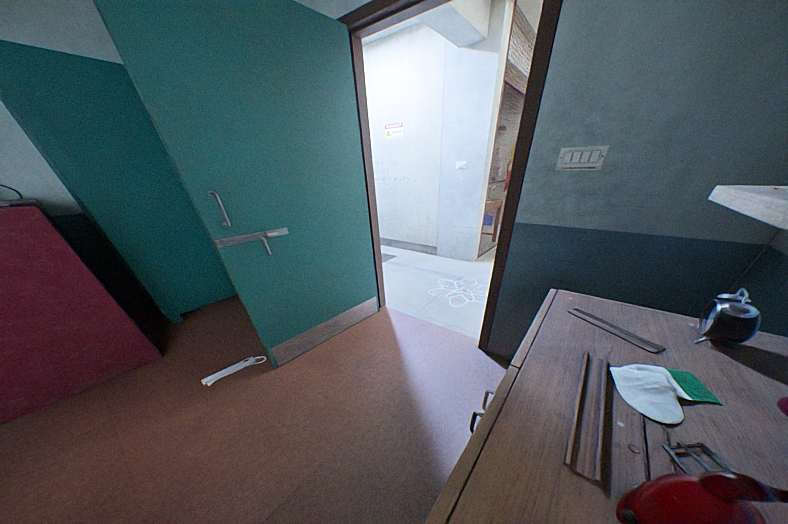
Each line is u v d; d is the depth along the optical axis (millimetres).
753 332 434
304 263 1286
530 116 851
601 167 802
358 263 1575
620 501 252
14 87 1068
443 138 2397
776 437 328
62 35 1385
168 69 730
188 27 732
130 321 1287
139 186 1442
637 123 719
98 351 1229
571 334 537
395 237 3364
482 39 1876
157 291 1654
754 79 583
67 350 1148
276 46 900
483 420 362
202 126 826
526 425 351
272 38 884
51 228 1010
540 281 1097
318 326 1501
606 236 885
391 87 2461
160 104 741
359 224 1474
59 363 1141
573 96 770
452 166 2472
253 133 936
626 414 363
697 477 213
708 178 690
